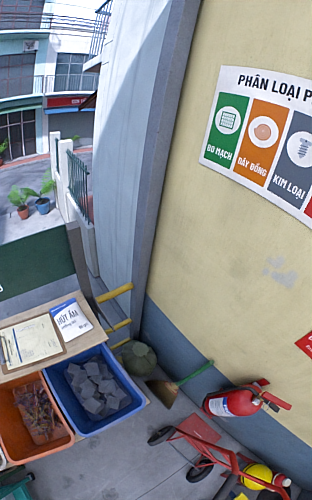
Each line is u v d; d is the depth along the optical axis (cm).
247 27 22.3
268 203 39.1
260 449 61.9
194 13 25.8
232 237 50.2
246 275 49.7
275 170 34.9
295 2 11.2
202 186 53.1
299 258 35.9
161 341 115.2
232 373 66.0
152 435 87.5
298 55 19.0
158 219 74.9
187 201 59.7
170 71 37.3
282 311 42.2
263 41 22.3
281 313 42.6
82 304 57.8
